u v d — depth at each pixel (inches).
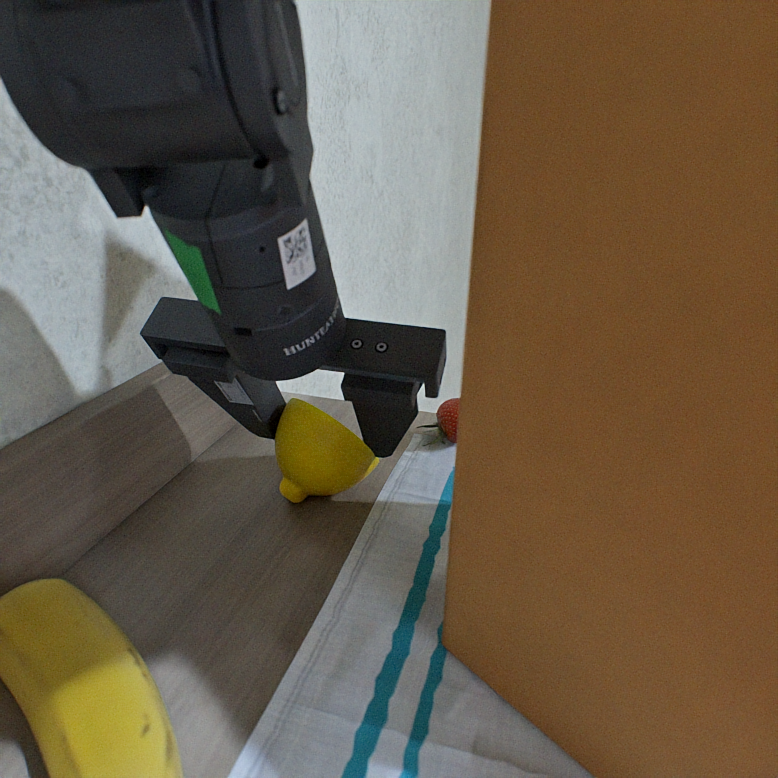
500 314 6.89
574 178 5.72
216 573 11.38
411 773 7.78
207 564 11.61
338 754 8.00
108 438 12.04
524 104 5.93
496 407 7.32
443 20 39.65
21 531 10.22
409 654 9.58
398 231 35.32
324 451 12.43
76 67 5.44
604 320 5.87
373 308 32.25
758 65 4.36
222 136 6.15
